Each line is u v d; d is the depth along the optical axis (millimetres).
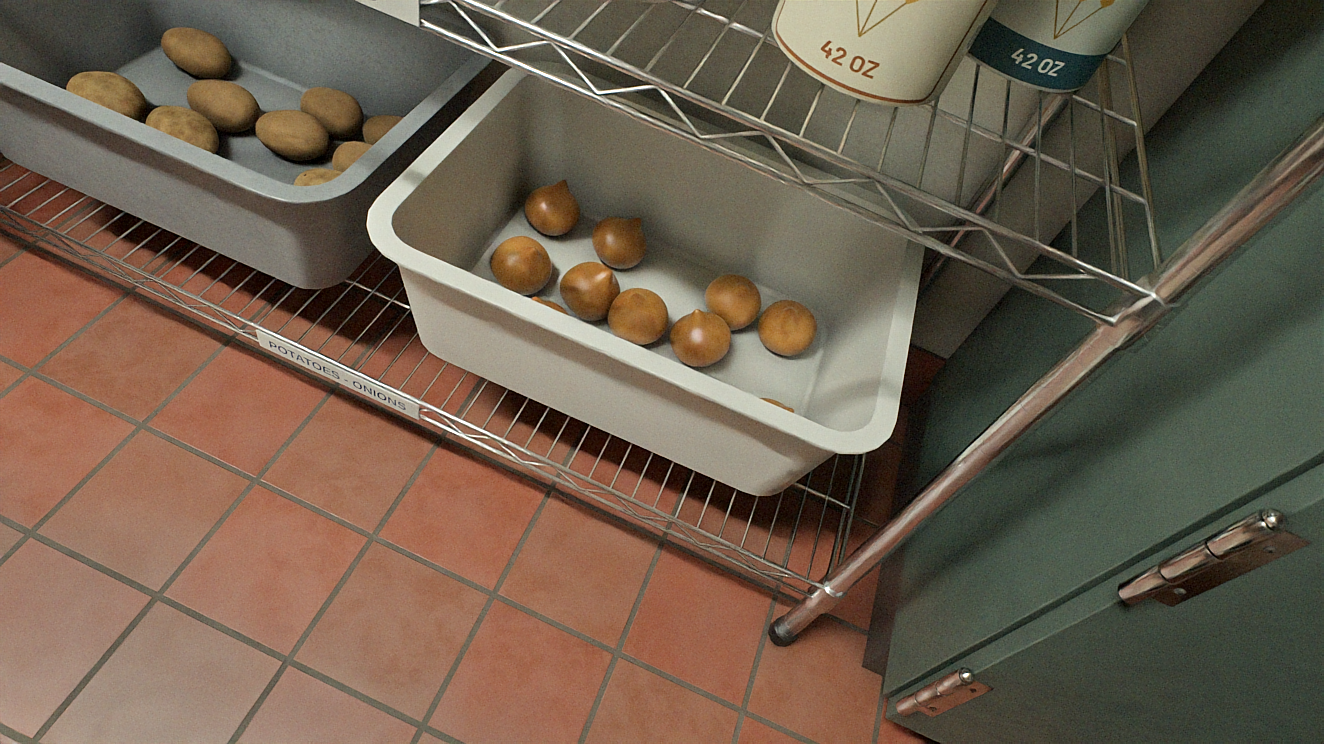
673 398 731
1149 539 517
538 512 940
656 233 1031
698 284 1011
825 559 994
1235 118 642
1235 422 487
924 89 485
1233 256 401
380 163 756
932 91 492
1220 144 647
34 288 962
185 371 942
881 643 890
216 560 816
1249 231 387
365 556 857
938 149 887
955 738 773
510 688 809
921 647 776
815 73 486
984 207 885
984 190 874
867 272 951
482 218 928
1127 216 754
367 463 926
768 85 905
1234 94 660
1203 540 460
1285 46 617
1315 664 503
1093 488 607
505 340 760
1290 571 453
